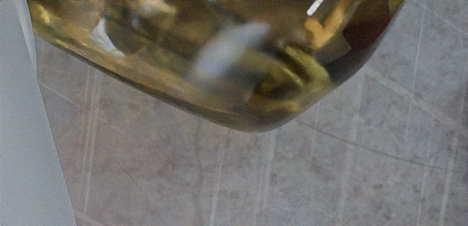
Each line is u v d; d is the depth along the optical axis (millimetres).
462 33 259
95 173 251
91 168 251
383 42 256
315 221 258
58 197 57
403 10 256
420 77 258
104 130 250
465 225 262
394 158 259
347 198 258
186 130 253
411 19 257
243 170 255
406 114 258
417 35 257
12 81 57
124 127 251
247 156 255
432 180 260
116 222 252
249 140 254
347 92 256
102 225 252
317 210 258
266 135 255
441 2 257
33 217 54
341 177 258
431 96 259
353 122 257
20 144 55
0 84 56
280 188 256
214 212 255
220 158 254
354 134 257
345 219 258
